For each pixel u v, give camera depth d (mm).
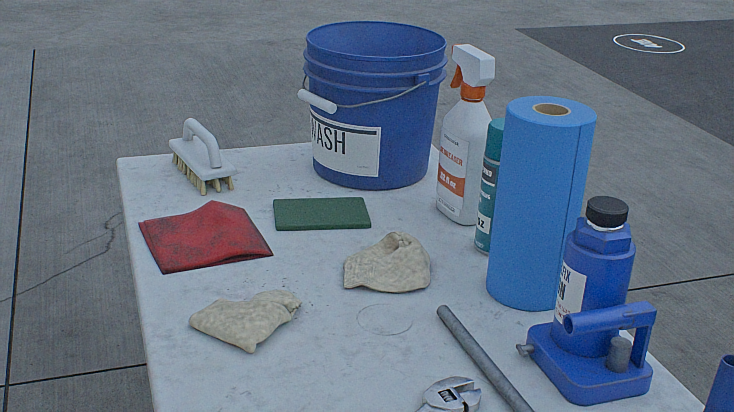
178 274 1176
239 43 5031
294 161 1555
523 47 5218
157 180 1455
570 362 981
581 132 1023
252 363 1000
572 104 1083
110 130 3674
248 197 1409
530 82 4565
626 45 5366
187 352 1014
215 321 1041
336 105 1383
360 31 1549
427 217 1369
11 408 2019
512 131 1050
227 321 1035
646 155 3669
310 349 1030
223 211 1310
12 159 3349
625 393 963
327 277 1186
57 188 3126
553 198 1054
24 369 2155
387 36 1553
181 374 976
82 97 4047
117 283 2546
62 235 2802
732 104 4364
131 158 1537
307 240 1282
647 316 941
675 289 2650
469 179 1308
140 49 4829
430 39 1503
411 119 1408
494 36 5435
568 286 972
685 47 5382
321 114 1429
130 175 1469
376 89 1355
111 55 4698
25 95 4039
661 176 3465
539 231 1075
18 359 2191
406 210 1389
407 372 997
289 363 1003
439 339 1060
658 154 3686
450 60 4889
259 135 3694
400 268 1183
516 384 985
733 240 2971
